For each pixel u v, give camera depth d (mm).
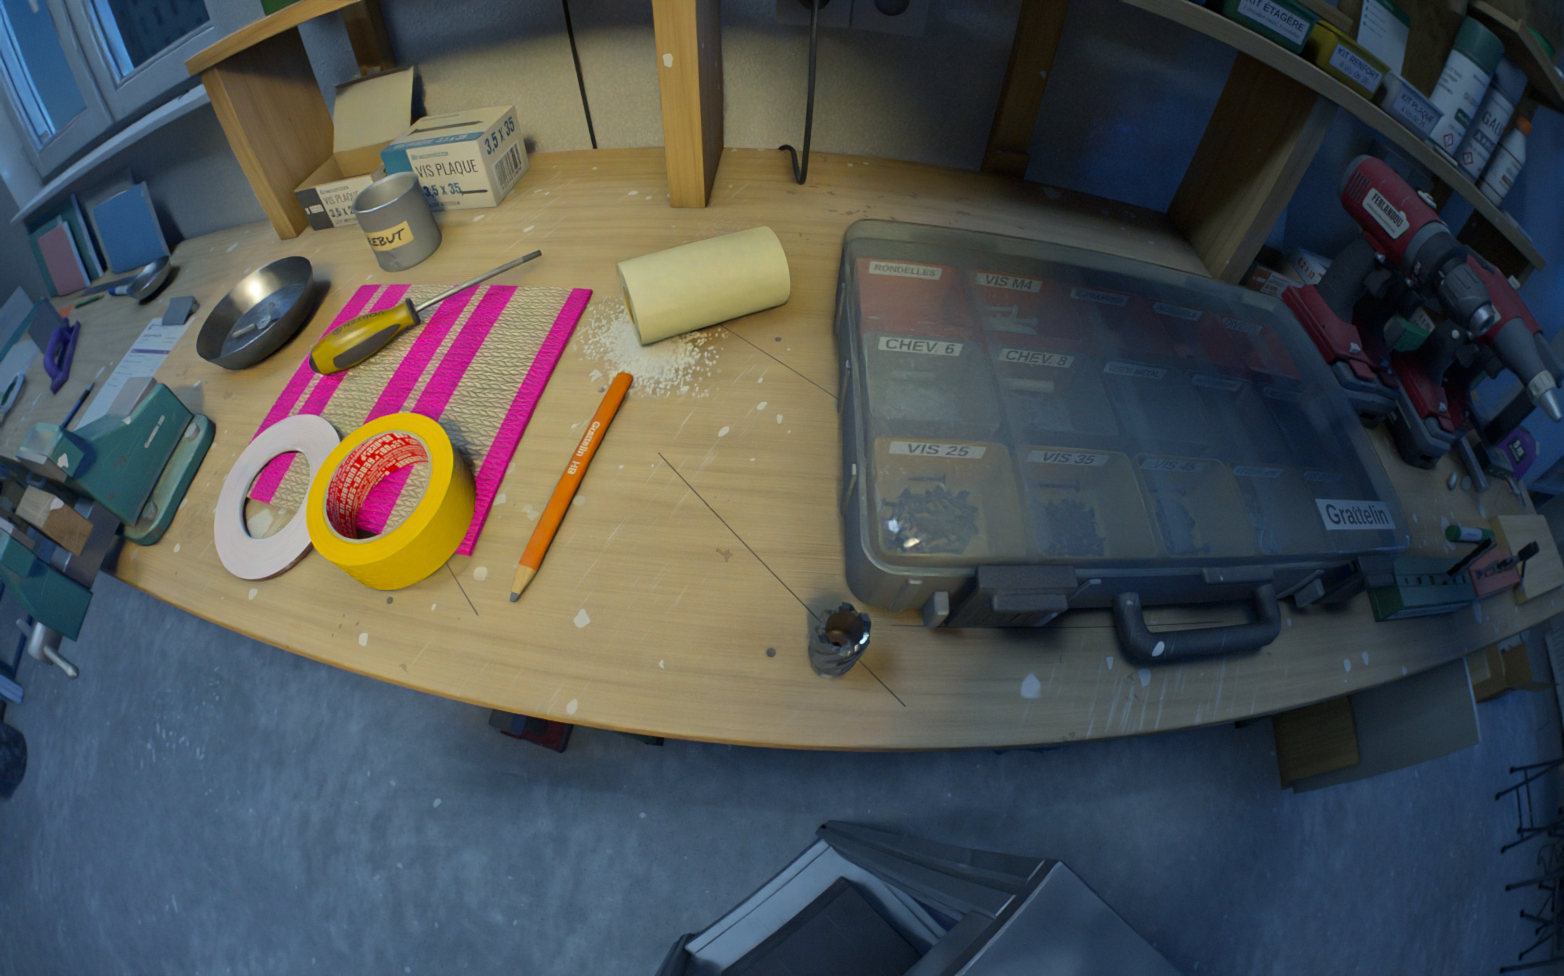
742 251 379
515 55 545
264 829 793
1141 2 286
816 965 599
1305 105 314
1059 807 917
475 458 345
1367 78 264
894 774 977
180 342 437
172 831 717
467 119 503
